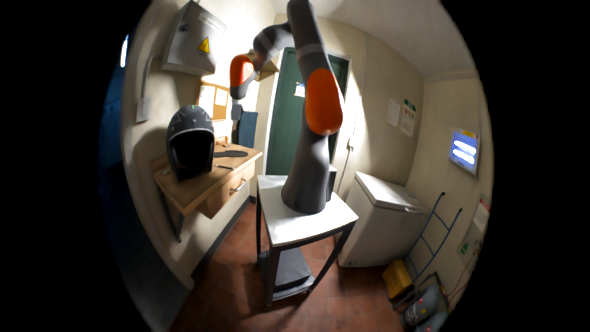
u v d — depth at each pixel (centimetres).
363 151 131.3
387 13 39.0
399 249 88.8
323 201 50.7
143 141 19.2
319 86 34.4
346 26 89.2
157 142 28.6
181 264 41.6
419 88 87.0
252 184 166.4
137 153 16.0
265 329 43.4
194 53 28.2
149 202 24.0
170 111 33.3
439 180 62.3
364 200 95.4
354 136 128.7
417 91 89.9
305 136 50.5
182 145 38.9
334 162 140.8
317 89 34.7
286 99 143.4
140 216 16.7
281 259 78.8
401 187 116.1
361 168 137.2
